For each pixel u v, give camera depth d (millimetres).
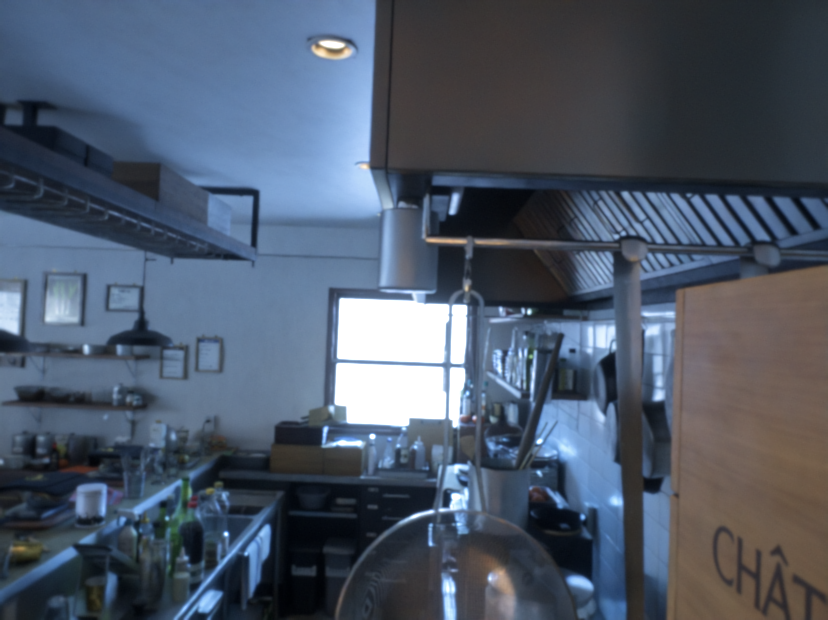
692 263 1414
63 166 1442
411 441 4273
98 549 2227
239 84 1738
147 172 2133
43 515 2553
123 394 4199
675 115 419
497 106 421
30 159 1319
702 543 220
